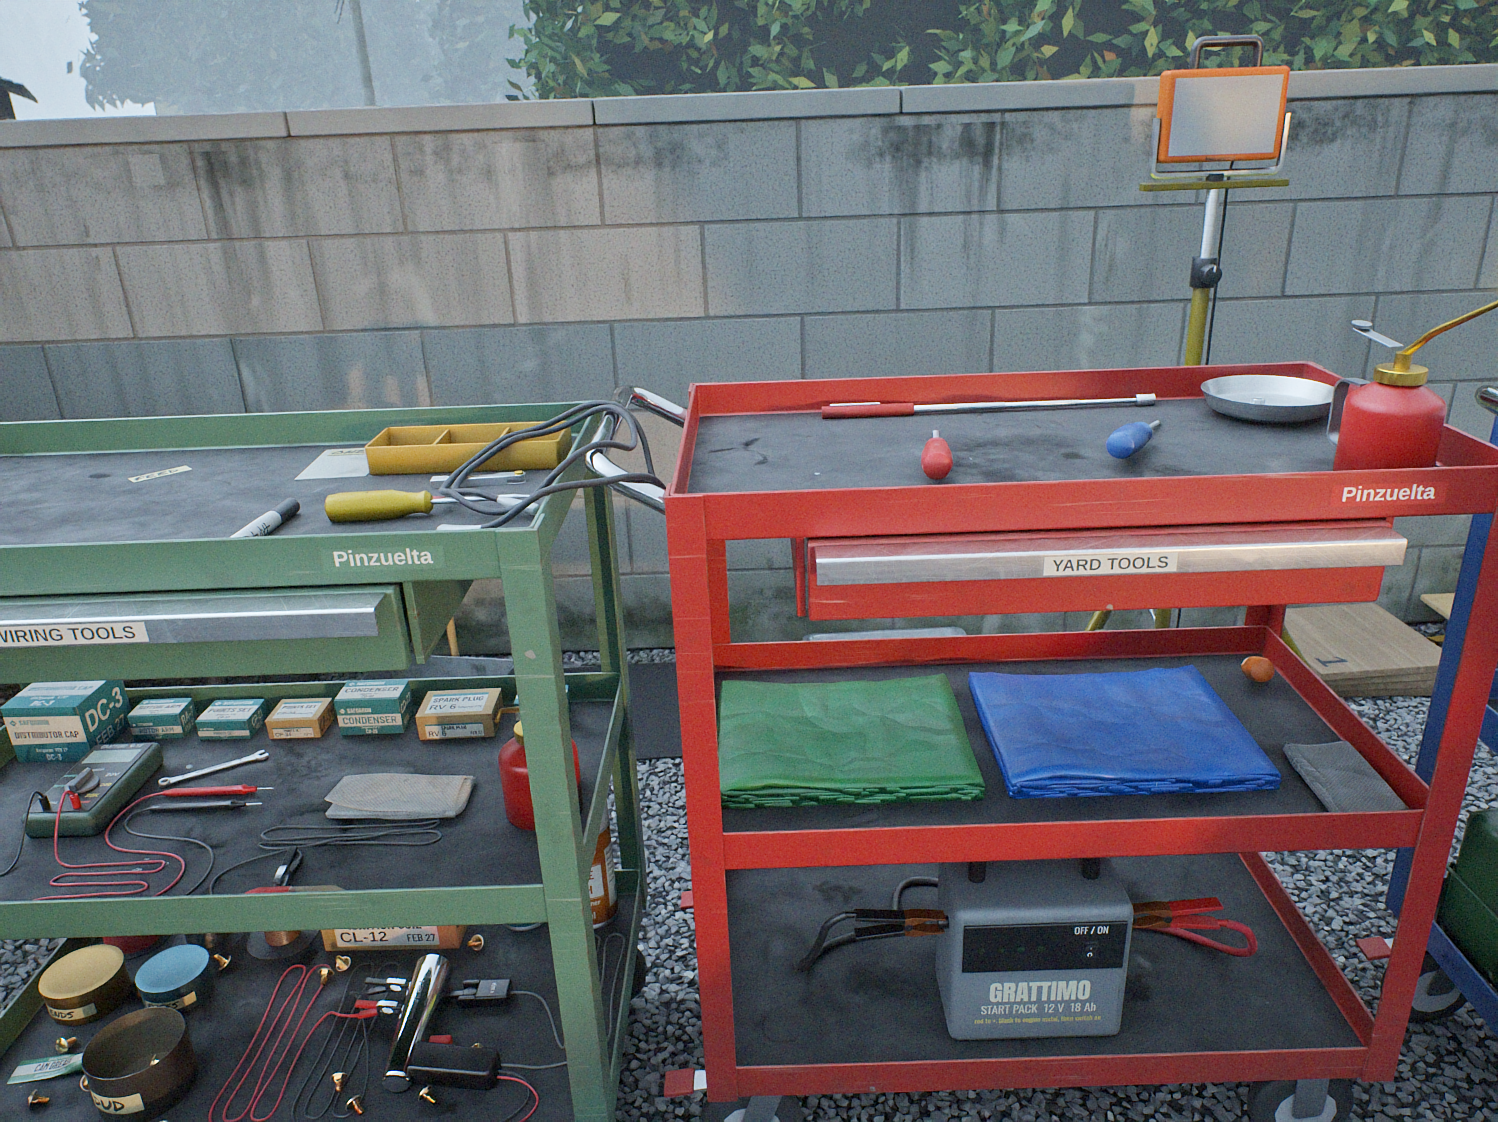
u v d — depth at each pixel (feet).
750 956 4.632
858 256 7.350
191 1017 4.423
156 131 7.003
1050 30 10.878
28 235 7.267
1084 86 6.935
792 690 4.583
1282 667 4.647
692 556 3.163
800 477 3.631
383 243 7.300
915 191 7.194
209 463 4.029
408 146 7.071
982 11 10.922
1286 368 4.358
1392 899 4.763
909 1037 4.199
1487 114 7.036
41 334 7.516
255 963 4.697
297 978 4.605
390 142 7.064
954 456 3.787
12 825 3.953
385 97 149.632
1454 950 4.359
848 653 4.830
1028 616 8.374
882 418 4.281
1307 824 3.546
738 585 8.262
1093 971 4.026
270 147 7.068
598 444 3.322
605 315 7.489
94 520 3.477
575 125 7.014
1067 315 7.508
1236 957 4.528
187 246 7.300
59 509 3.592
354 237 7.297
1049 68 11.416
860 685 4.590
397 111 6.967
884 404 4.300
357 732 4.456
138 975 4.459
